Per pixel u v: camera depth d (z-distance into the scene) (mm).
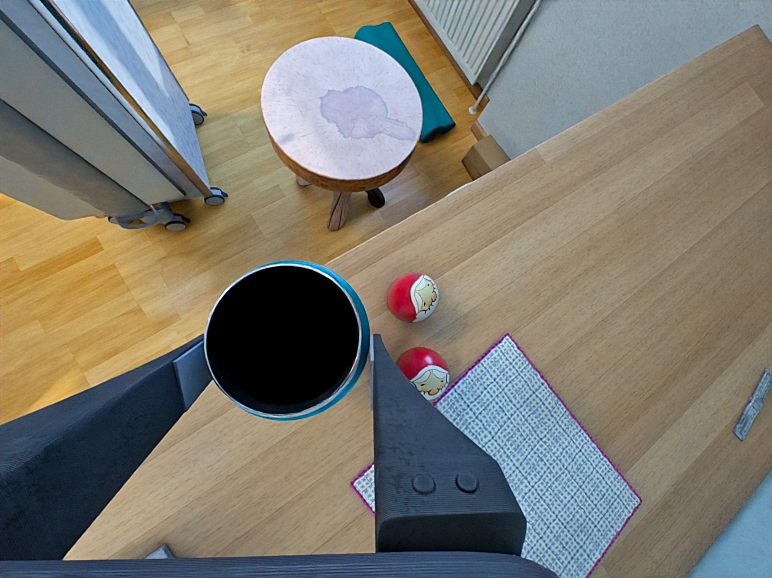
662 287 461
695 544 403
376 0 1500
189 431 322
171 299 1122
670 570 391
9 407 983
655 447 416
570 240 445
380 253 391
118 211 862
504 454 373
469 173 1417
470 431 371
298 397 159
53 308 1050
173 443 318
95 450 77
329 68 827
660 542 395
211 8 1338
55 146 601
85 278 1083
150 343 1087
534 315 415
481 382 384
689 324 459
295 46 820
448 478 59
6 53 436
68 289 1068
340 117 809
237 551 312
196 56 1290
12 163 619
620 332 435
